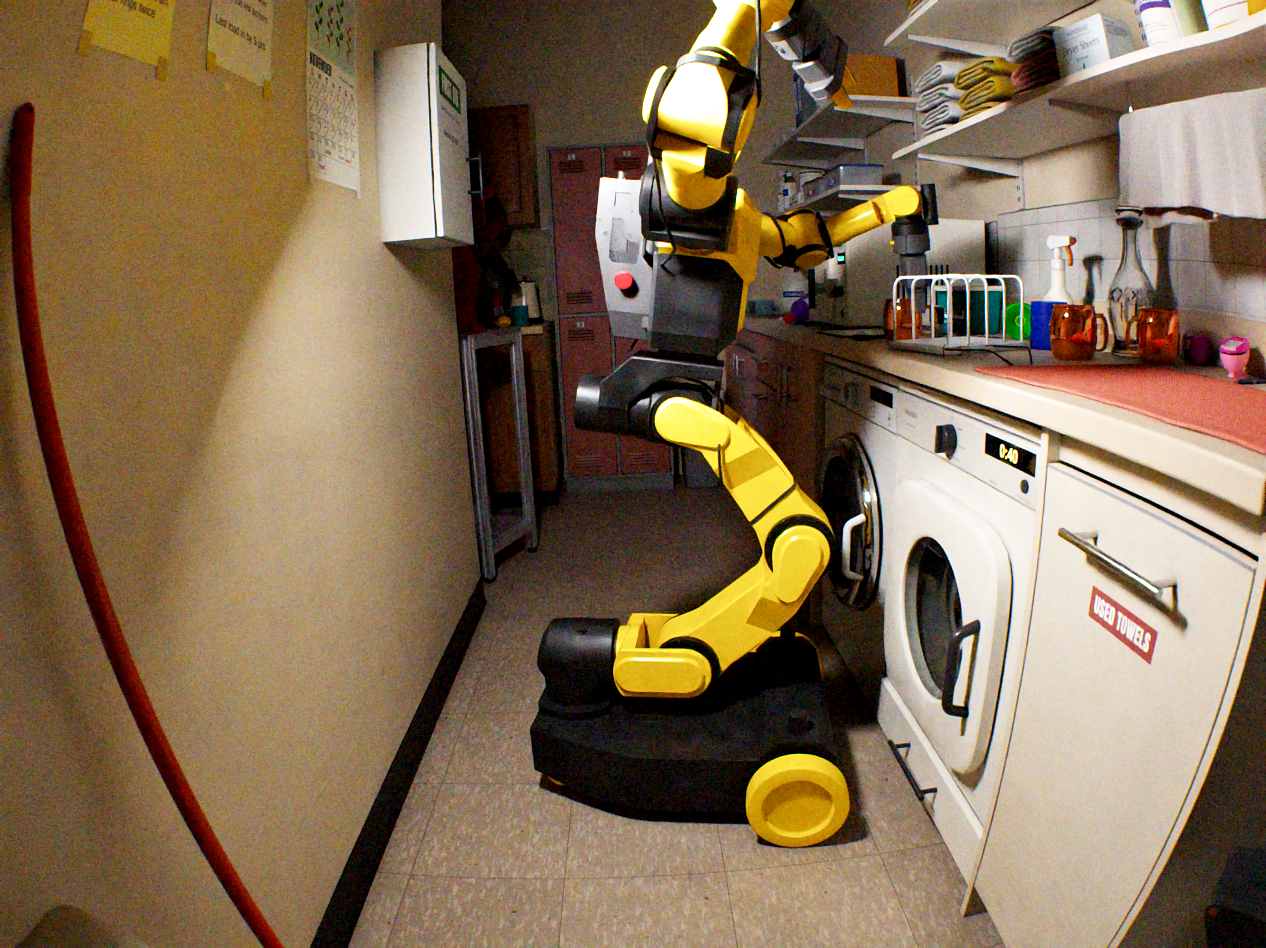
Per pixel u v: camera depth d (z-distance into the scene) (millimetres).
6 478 501
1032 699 909
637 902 1203
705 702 1573
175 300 809
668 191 1063
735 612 1476
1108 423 695
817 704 1490
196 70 805
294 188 1156
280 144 1092
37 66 455
